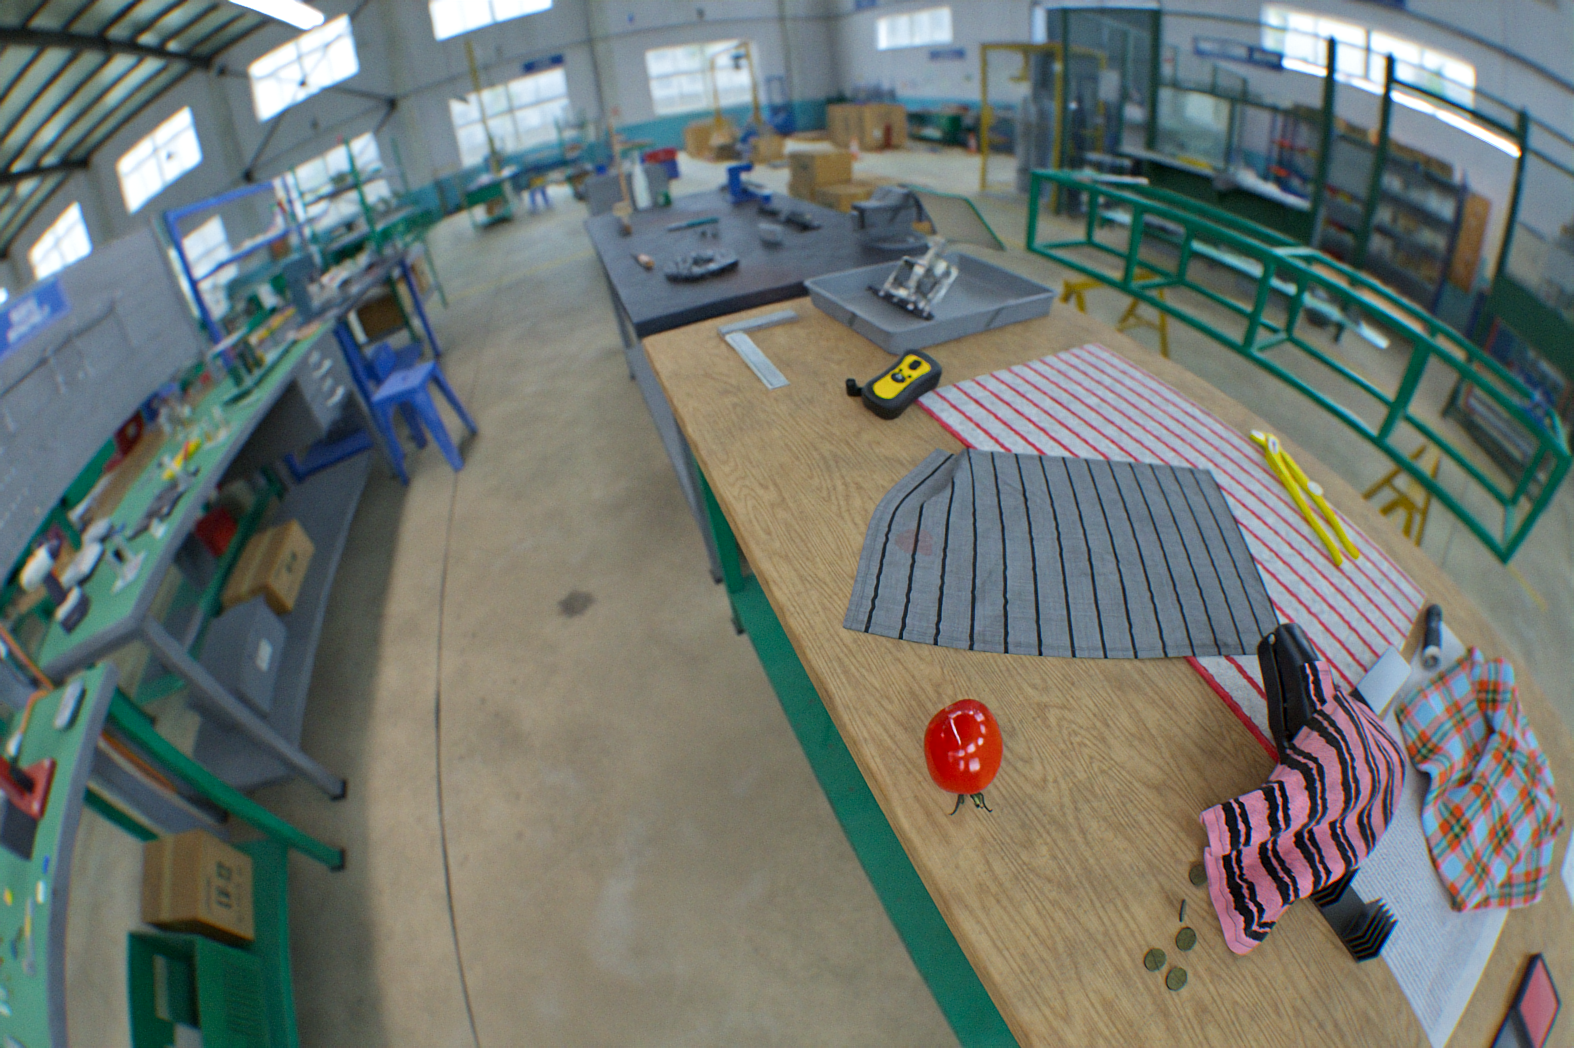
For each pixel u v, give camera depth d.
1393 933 0.144
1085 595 0.457
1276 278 1.701
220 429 1.128
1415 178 2.148
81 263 0.668
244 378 1.344
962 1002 0.642
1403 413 1.183
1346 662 0.334
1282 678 0.330
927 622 0.459
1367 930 0.152
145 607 0.596
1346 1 2.257
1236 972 0.192
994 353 0.817
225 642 1.130
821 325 0.941
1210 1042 0.162
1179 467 0.567
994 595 0.472
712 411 0.753
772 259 1.285
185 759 0.598
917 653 0.439
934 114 11.611
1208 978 0.198
